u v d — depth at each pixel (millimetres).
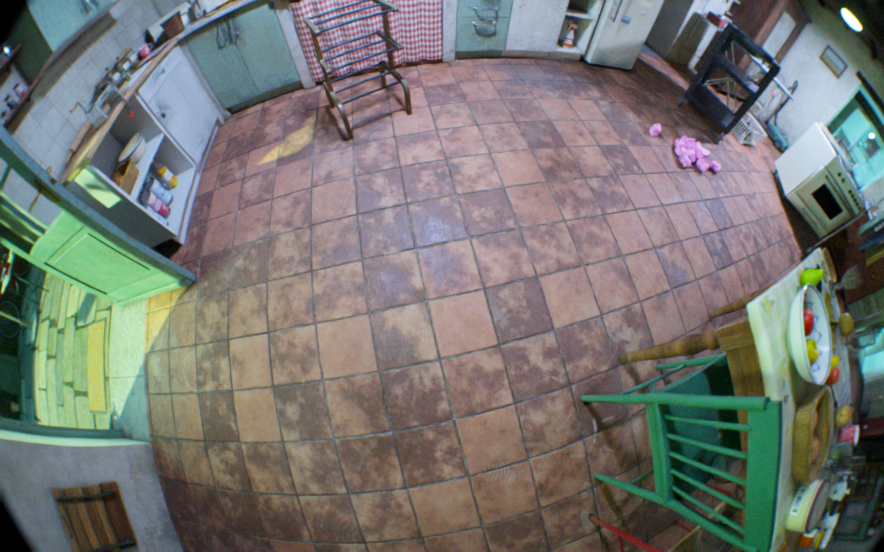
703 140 1770
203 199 1382
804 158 1234
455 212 1359
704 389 644
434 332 1159
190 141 1254
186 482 792
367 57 1166
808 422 252
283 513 824
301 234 1299
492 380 1091
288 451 940
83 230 505
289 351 1098
